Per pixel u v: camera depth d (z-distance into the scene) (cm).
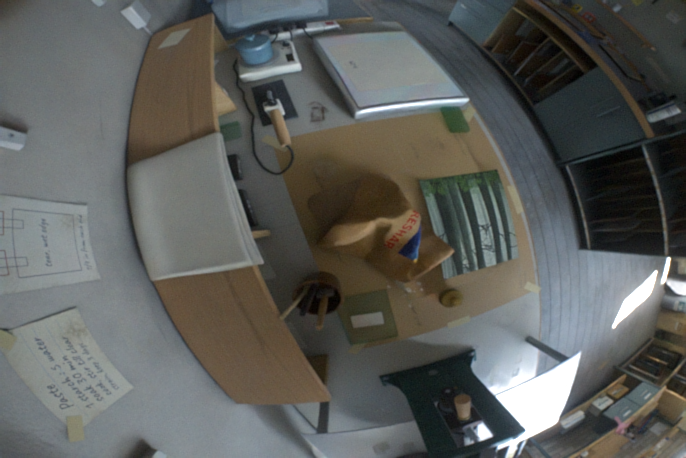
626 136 70.4
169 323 27.9
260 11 46.0
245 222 29.3
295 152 48.5
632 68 55.8
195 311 28.3
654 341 107.0
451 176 48.1
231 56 51.8
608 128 80.5
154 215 28.6
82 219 19.9
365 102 45.4
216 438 16.1
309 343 44.5
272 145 48.6
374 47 47.3
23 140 10.7
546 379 26.5
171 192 29.5
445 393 29.0
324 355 43.6
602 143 89.8
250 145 48.7
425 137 49.0
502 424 16.6
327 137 48.9
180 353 25.7
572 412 88.6
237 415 24.5
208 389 24.6
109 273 21.7
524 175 140.4
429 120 49.4
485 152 48.8
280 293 45.7
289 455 23.3
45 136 14.4
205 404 21.2
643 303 126.9
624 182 109.2
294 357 27.8
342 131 49.0
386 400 42.4
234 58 51.7
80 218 19.6
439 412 25.4
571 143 115.5
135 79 32.7
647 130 54.6
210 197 29.1
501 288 45.7
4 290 7.0
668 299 114.7
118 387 11.9
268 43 40.0
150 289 28.2
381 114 49.0
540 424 24.0
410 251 42.4
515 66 138.0
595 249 117.7
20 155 11.1
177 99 31.7
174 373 21.5
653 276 130.3
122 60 27.2
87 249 19.5
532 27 97.9
